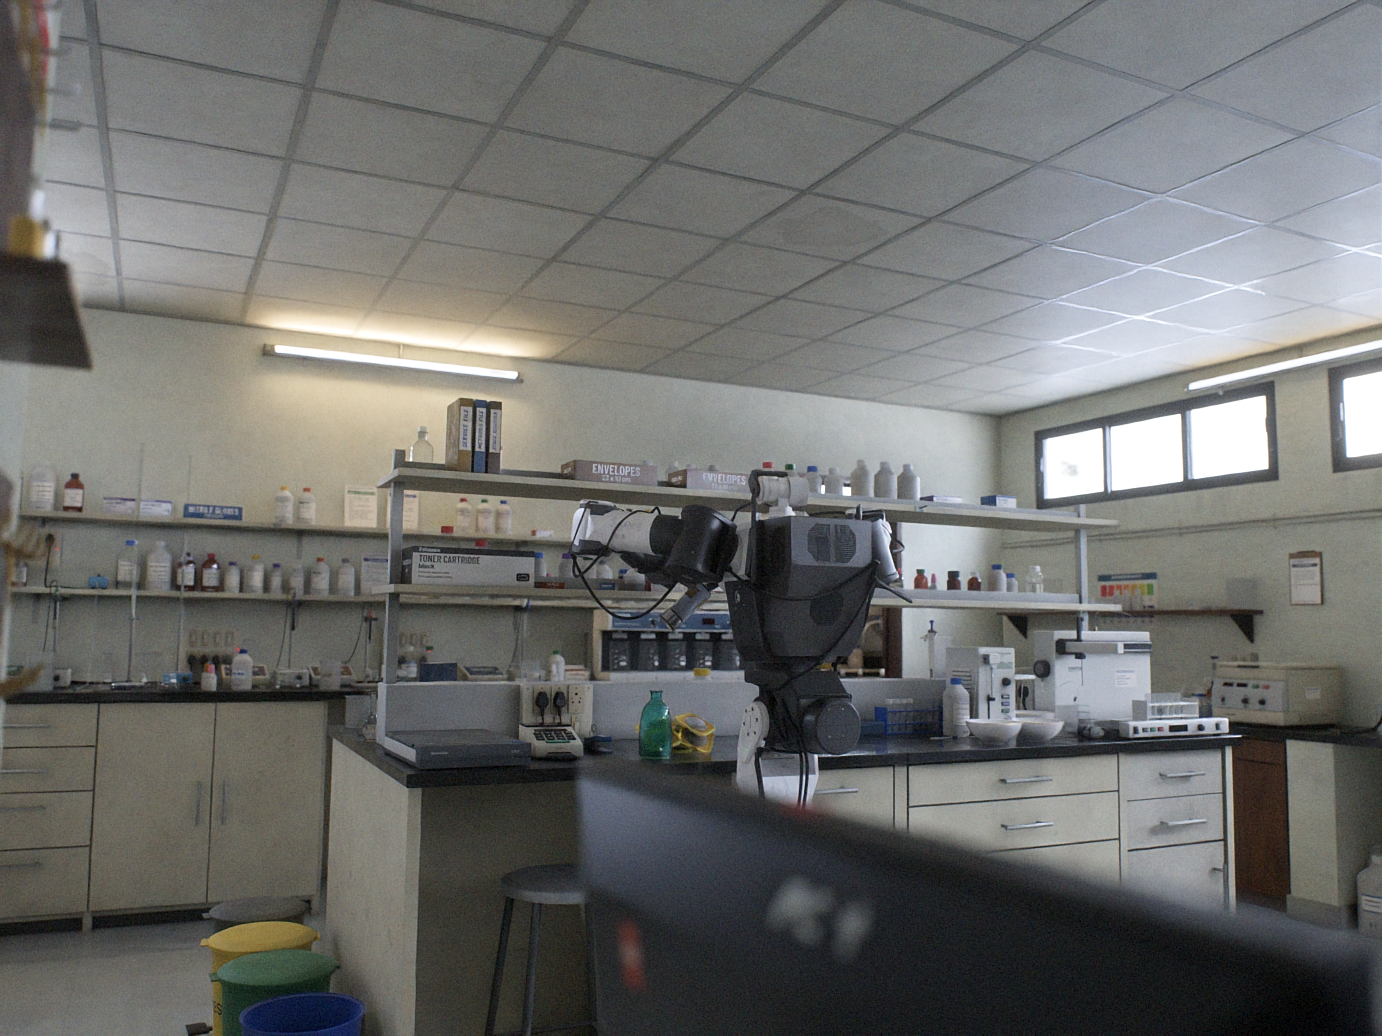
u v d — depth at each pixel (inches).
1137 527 236.11
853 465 256.95
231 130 120.62
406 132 120.87
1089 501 249.17
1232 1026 10.77
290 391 203.87
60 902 157.84
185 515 188.09
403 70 107.16
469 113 116.20
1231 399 217.01
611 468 121.85
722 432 242.66
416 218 146.76
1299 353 202.70
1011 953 13.25
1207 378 221.95
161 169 131.20
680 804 20.74
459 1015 114.79
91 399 189.27
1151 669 230.51
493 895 117.47
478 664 214.73
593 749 111.28
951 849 15.31
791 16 96.75
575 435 227.64
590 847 22.75
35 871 156.83
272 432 201.86
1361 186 130.54
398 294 180.96
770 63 104.90
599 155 126.36
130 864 162.23
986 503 156.73
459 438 114.51
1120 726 130.31
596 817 23.15
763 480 96.32
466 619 214.48
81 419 188.33
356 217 146.59
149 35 100.74
